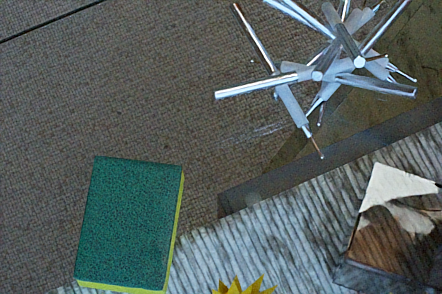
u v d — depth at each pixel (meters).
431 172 0.762
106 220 0.717
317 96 0.769
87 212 0.720
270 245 0.741
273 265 0.736
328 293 0.728
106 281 0.700
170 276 0.733
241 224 0.747
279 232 0.745
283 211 0.751
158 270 0.702
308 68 0.744
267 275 0.733
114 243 0.711
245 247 0.741
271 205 0.752
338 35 0.732
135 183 0.727
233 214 0.750
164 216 0.717
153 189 0.725
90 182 0.730
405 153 0.768
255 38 0.777
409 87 0.724
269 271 0.734
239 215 0.750
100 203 0.722
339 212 0.750
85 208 0.722
